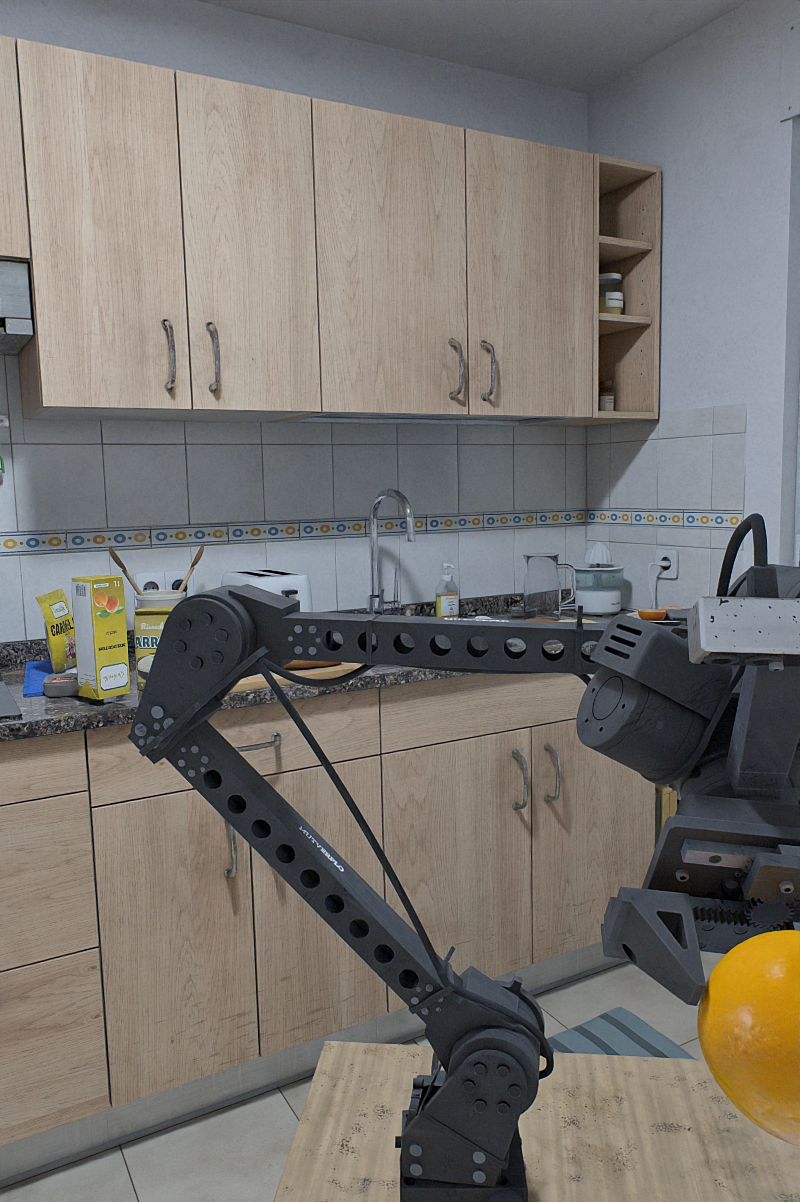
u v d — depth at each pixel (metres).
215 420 2.222
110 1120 1.780
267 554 2.365
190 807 1.733
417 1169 0.682
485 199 2.203
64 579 2.126
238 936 1.808
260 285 1.953
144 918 1.711
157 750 0.679
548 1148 0.807
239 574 2.122
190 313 1.886
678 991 0.398
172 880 1.730
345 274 2.046
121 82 1.777
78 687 1.685
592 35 2.358
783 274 2.179
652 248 2.490
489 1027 0.683
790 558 2.276
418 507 2.571
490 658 0.649
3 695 1.733
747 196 2.251
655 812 2.437
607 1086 0.888
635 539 2.687
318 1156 0.804
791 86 2.106
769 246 2.207
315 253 2.006
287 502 2.377
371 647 0.663
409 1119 0.702
